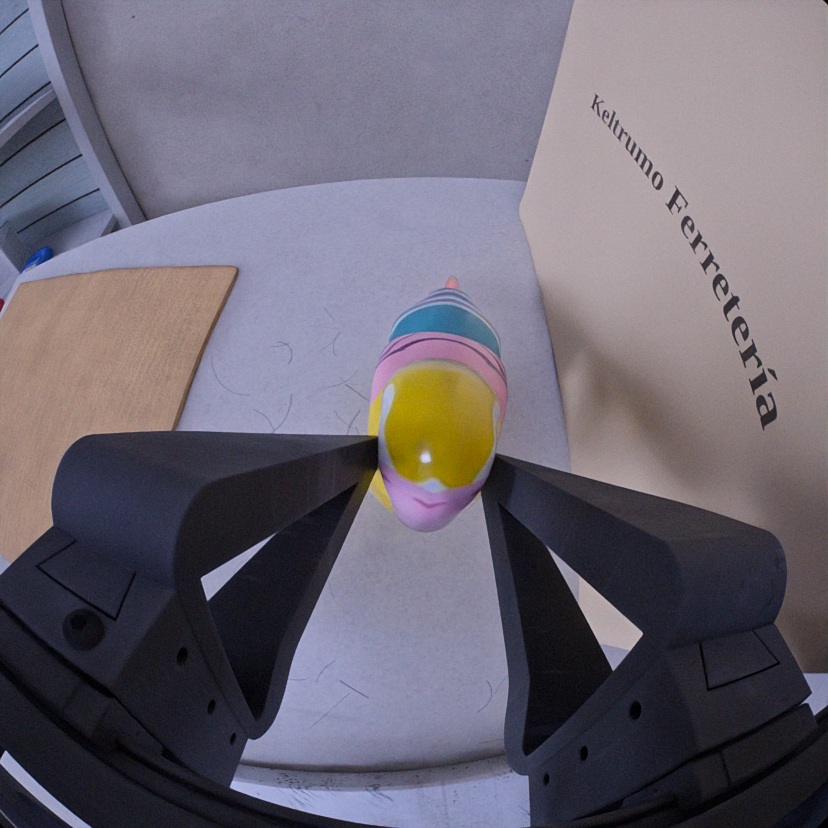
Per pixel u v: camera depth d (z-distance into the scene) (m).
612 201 0.121
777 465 0.054
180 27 0.288
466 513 0.163
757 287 0.059
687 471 0.088
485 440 0.074
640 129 0.090
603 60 0.096
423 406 0.074
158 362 0.182
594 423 0.149
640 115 0.087
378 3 0.337
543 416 0.182
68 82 0.250
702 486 0.081
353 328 0.198
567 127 0.146
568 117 0.142
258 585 0.061
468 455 0.071
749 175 0.051
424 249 0.222
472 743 0.121
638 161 0.097
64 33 0.163
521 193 0.253
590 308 0.150
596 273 0.142
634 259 0.113
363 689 0.131
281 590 0.061
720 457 0.075
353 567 0.152
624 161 0.106
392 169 0.670
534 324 0.203
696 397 0.085
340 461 0.071
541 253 0.205
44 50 0.154
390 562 0.154
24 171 0.365
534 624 0.060
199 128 0.494
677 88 0.064
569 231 0.164
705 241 0.075
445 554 0.156
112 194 0.505
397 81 0.486
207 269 0.209
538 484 0.064
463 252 0.223
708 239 0.073
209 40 0.334
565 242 0.171
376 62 0.447
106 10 0.180
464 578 0.152
